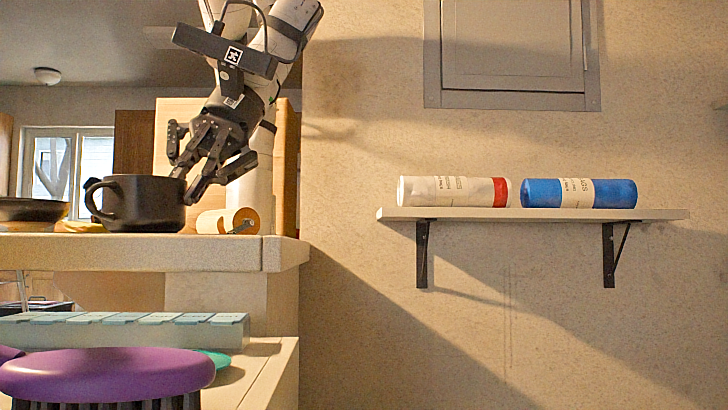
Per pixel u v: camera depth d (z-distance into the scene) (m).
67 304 3.150
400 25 1.085
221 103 0.687
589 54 1.094
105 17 3.517
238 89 0.682
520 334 1.043
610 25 1.106
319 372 1.020
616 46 1.103
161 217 0.623
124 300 0.729
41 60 4.329
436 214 0.925
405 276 1.043
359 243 1.044
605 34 1.104
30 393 0.229
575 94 1.086
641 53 1.104
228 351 0.444
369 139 1.063
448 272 1.047
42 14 3.460
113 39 3.897
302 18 0.770
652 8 1.114
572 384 1.039
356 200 1.051
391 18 1.086
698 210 1.081
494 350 1.038
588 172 1.077
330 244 1.042
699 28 1.115
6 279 4.278
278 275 0.687
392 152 1.062
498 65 1.077
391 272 1.042
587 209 0.937
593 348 1.047
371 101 1.069
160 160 1.208
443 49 1.076
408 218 0.962
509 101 1.078
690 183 1.085
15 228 0.619
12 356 0.253
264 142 1.047
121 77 4.782
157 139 1.212
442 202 0.964
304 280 1.033
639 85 1.098
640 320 1.056
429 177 0.975
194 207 1.199
